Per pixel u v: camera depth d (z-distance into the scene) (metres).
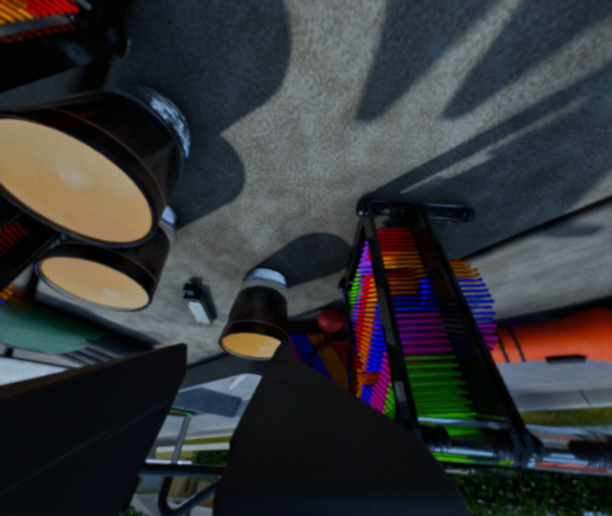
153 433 0.078
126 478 0.068
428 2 0.089
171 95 0.115
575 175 0.135
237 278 0.220
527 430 0.073
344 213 0.161
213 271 0.214
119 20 0.112
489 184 0.141
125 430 0.068
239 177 0.145
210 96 0.114
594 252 0.176
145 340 0.338
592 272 0.192
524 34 0.095
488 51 0.099
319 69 0.105
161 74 0.109
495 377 0.082
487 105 0.112
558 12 0.091
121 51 0.099
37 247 0.164
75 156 0.076
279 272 0.211
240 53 0.102
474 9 0.090
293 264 0.202
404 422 0.076
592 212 0.154
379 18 0.093
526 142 0.123
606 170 0.133
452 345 0.101
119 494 0.066
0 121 0.070
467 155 0.129
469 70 0.103
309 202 0.156
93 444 0.059
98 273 0.122
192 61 0.105
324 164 0.136
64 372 0.060
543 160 0.130
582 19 0.092
